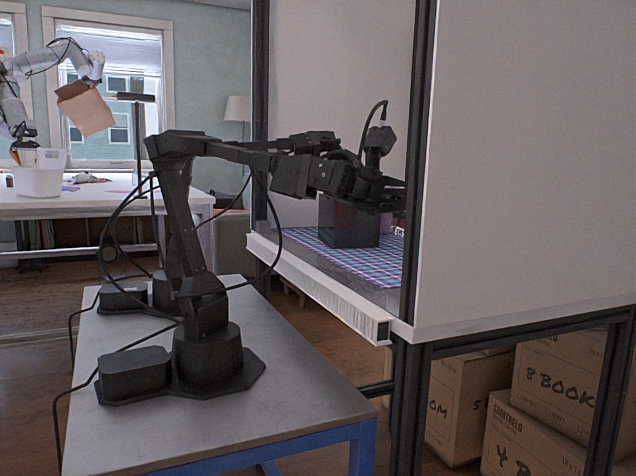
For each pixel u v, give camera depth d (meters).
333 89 1.478
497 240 0.726
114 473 0.615
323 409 0.775
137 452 0.651
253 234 1.389
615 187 0.820
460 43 0.628
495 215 0.714
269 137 1.423
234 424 0.725
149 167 4.756
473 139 0.669
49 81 4.173
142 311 1.179
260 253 1.277
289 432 0.716
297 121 1.450
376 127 0.781
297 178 0.713
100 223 4.538
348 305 0.819
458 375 1.557
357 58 1.491
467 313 0.730
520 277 0.763
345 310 0.831
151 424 0.717
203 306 0.837
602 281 0.856
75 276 3.740
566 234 0.790
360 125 1.541
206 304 0.848
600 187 0.803
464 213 0.688
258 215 1.414
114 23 4.294
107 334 1.044
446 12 0.610
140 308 1.188
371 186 0.748
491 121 0.676
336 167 0.693
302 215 1.518
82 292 3.356
